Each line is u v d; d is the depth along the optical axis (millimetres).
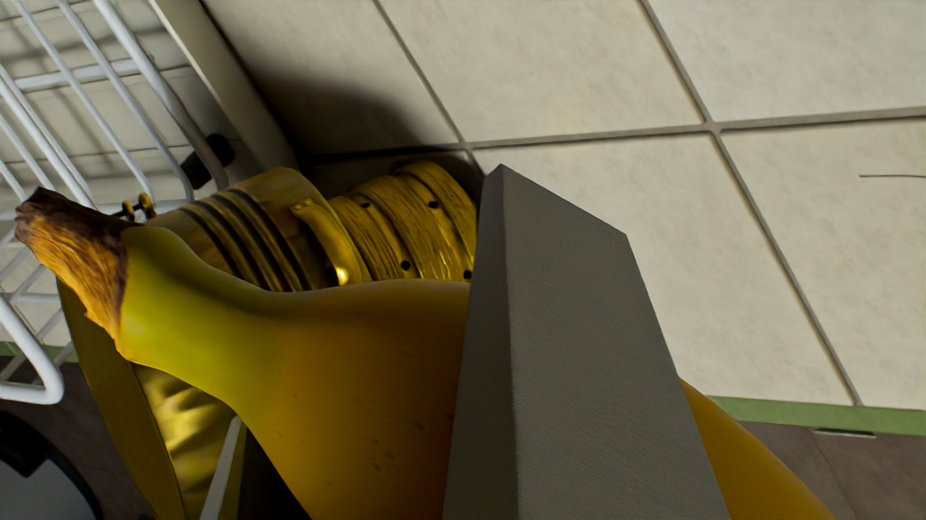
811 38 470
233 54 652
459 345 166
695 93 517
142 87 707
